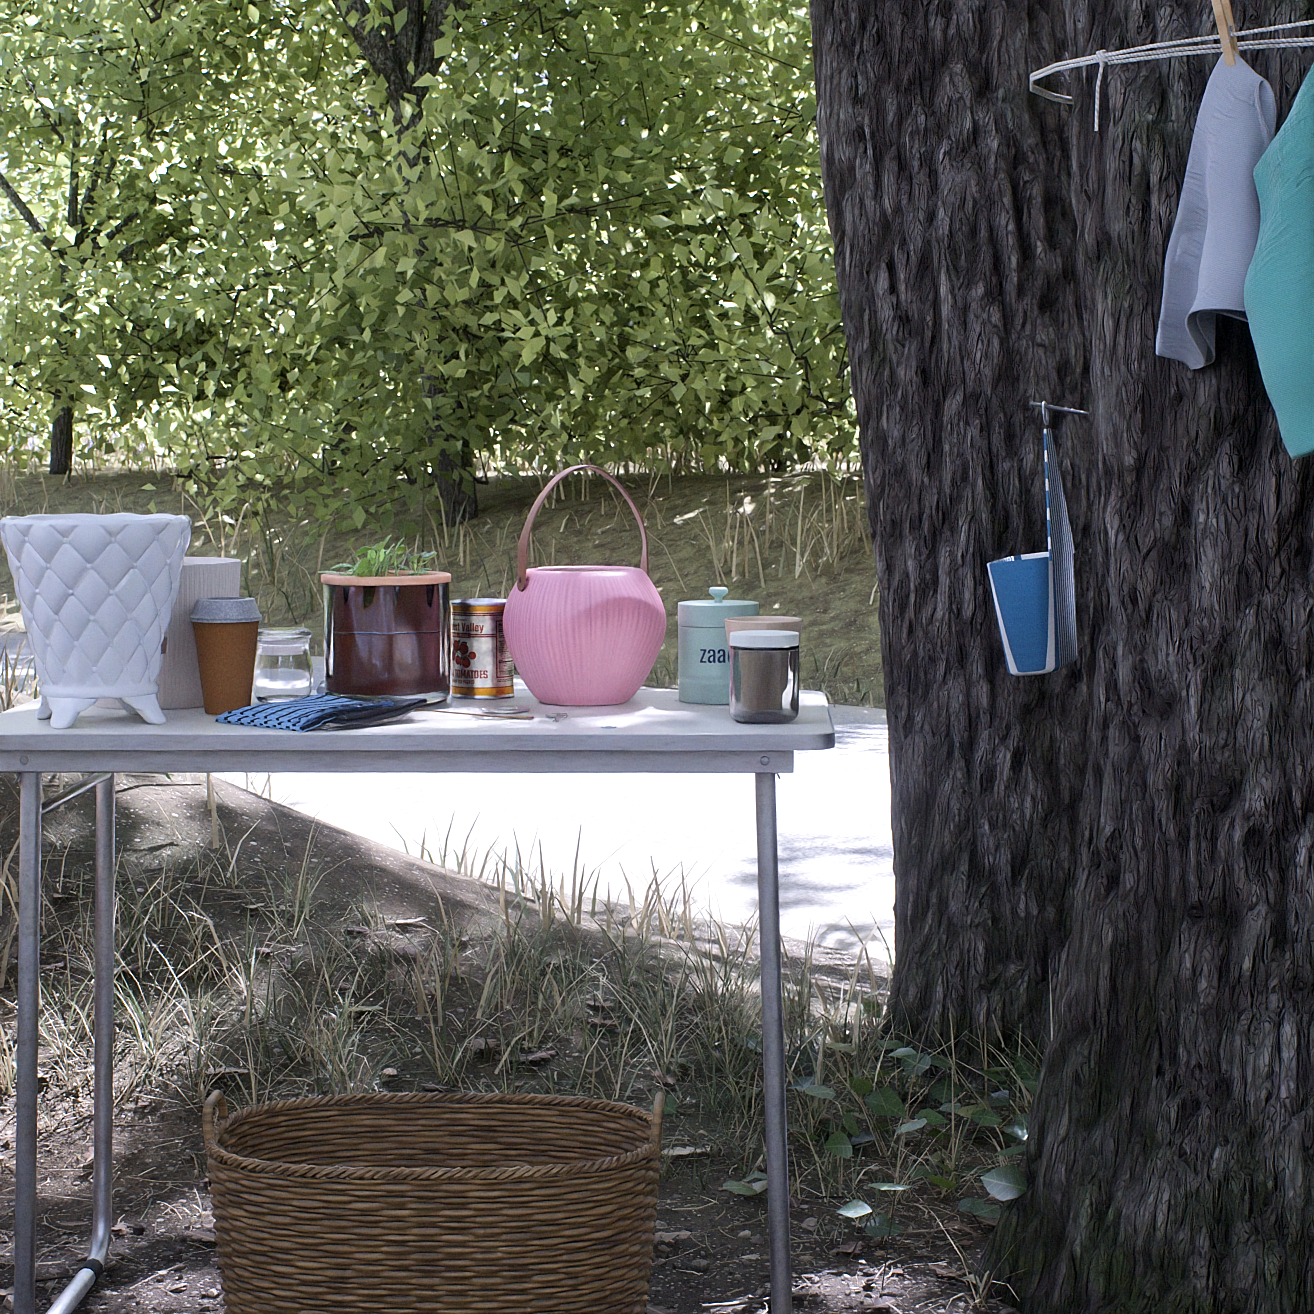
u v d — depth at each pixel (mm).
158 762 2854
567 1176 2911
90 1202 3515
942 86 4136
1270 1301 2837
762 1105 3822
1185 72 2910
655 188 13116
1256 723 2867
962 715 4043
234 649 2977
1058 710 3999
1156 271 2922
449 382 12969
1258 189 2741
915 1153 3696
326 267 13581
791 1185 3530
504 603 3150
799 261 14063
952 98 4124
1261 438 2865
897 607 4147
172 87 14261
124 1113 3729
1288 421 2704
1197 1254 2868
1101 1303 2967
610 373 14006
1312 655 2856
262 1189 2930
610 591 3029
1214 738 2894
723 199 12553
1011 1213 3176
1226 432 2877
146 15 13287
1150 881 2971
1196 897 2915
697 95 13375
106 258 15867
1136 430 2946
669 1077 3873
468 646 3146
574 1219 2919
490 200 12270
